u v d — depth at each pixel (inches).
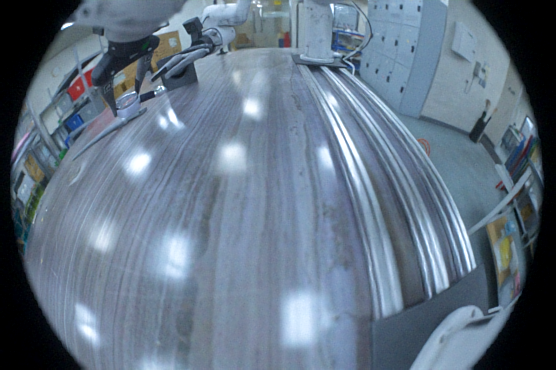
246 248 5.80
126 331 3.13
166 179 7.94
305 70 16.30
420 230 5.05
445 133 63.14
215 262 5.45
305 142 9.27
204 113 12.10
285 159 8.47
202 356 3.27
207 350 3.44
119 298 3.98
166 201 7.08
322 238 5.94
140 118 13.57
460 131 66.39
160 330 3.61
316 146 9.05
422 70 48.20
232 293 4.80
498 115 47.18
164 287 4.70
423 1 20.09
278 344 3.73
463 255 3.90
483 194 36.65
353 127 10.28
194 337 3.69
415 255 5.07
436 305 2.91
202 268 5.29
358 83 14.22
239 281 5.06
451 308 2.59
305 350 3.55
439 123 67.27
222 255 5.62
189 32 11.09
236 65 22.34
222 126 10.64
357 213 6.17
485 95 37.85
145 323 3.63
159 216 6.58
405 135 8.66
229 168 8.21
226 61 25.70
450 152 52.63
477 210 32.93
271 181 7.63
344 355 3.26
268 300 4.67
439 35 29.92
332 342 3.64
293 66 20.26
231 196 7.19
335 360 3.19
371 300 4.31
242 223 6.41
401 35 46.18
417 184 7.26
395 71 62.15
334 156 8.55
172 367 2.71
